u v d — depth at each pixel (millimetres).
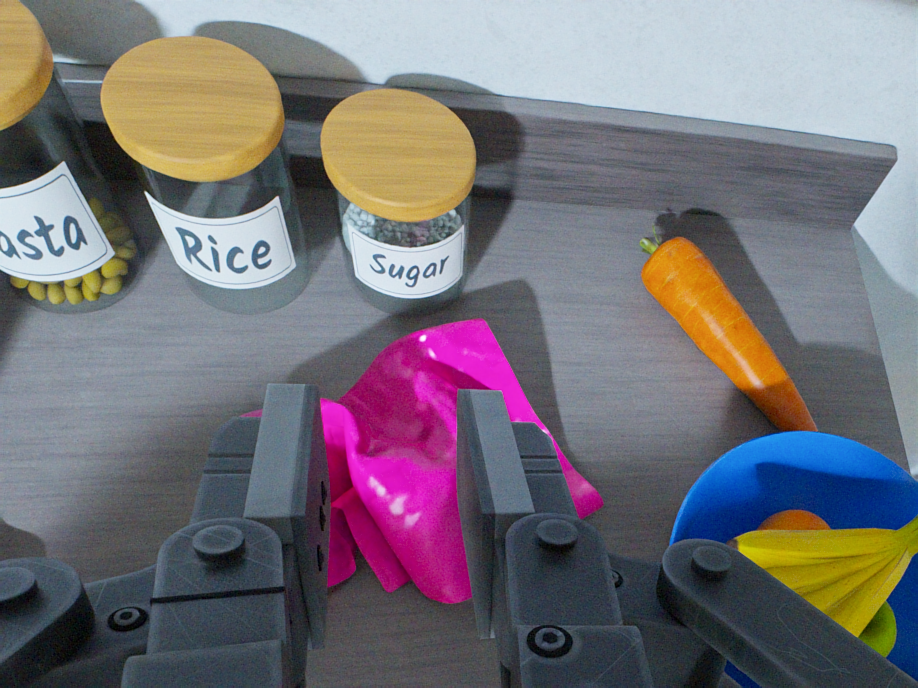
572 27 575
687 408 715
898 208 833
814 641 88
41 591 72
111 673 76
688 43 603
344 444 583
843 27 607
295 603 89
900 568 599
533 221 717
